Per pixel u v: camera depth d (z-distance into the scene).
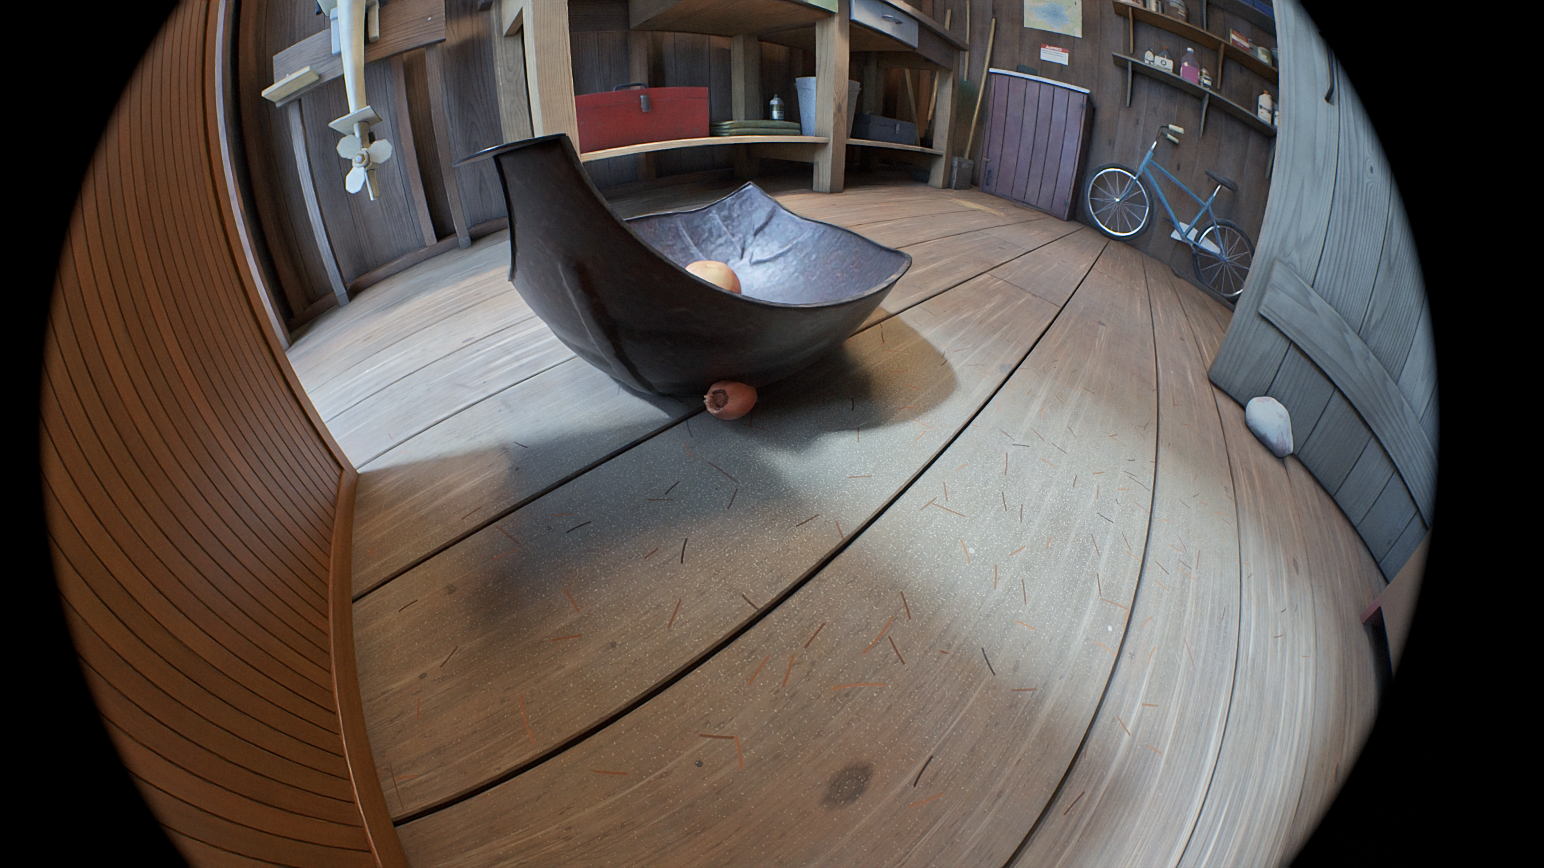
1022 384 0.422
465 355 0.504
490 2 0.632
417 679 0.184
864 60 1.671
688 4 0.797
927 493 0.307
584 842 0.128
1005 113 1.631
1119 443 0.338
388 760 0.134
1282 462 0.264
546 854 0.118
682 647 0.223
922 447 0.347
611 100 0.869
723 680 0.207
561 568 0.263
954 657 0.206
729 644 0.226
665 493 0.316
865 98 1.852
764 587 0.254
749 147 1.568
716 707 0.195
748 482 0.323
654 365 0.319
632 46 1.115
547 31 0.543
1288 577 0.135
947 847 0.117
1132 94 1.067
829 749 0.173
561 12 0.528
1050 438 0.349
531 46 0.558
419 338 0.571
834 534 0.283
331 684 0.140
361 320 0.711
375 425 0.390
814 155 1.318
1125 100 1.134
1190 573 0.202
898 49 1.205
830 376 0.432
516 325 0.563
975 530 0.277
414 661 0.193
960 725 0.172
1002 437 0.353
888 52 1.575
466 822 0.121
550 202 0.206
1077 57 1.207
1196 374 0.468
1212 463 0.295
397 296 0.798
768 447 0.352
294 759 0.068
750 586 0.255
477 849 0.109
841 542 0.279
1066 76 1.360
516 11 0.592
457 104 0.896
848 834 0.134
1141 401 0.398
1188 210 1.158
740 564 0.268
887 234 0.909
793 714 0.191
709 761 0.171
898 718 0.182
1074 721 0.153
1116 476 0.302
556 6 0.511
